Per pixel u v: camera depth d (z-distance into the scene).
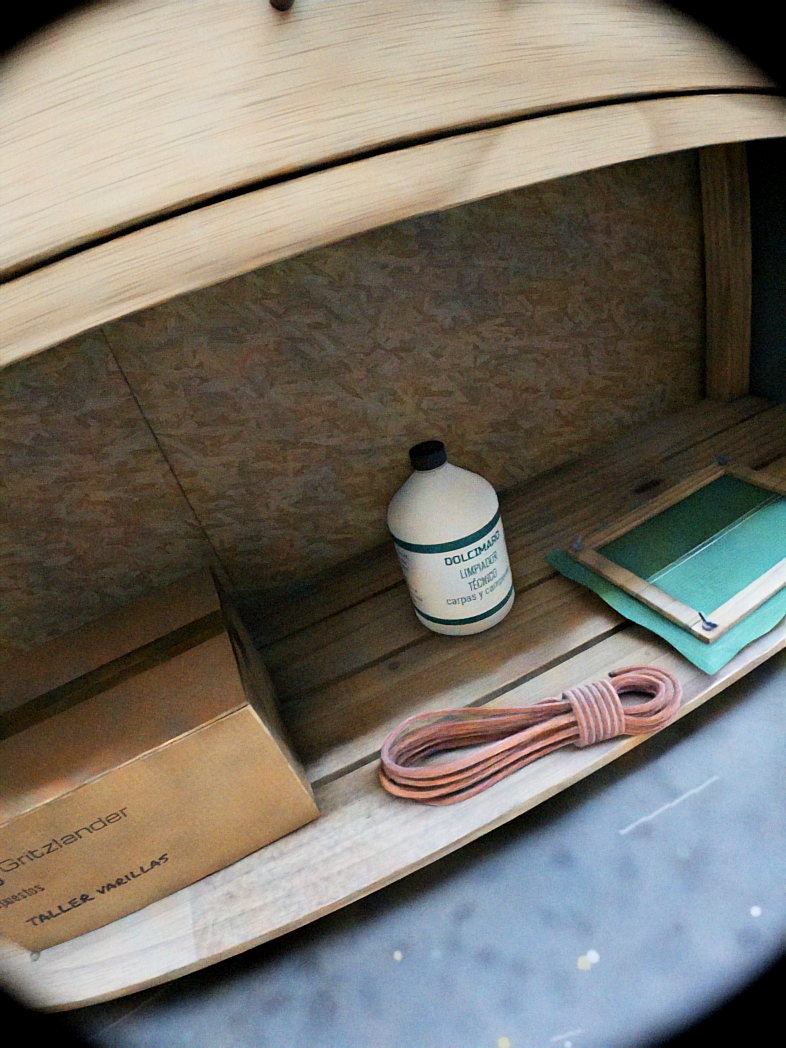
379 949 0.559
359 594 0.867
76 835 0.436
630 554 0.710
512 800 0.510
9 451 0.737
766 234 0.900
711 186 0.873
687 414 1.067
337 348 0.840
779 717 0.644
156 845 0.477
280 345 0.809
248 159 0.196
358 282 0.808
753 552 0.641
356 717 0.655
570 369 1.004
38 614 0.852
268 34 0.178
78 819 0.431
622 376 1.053
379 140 0.208
